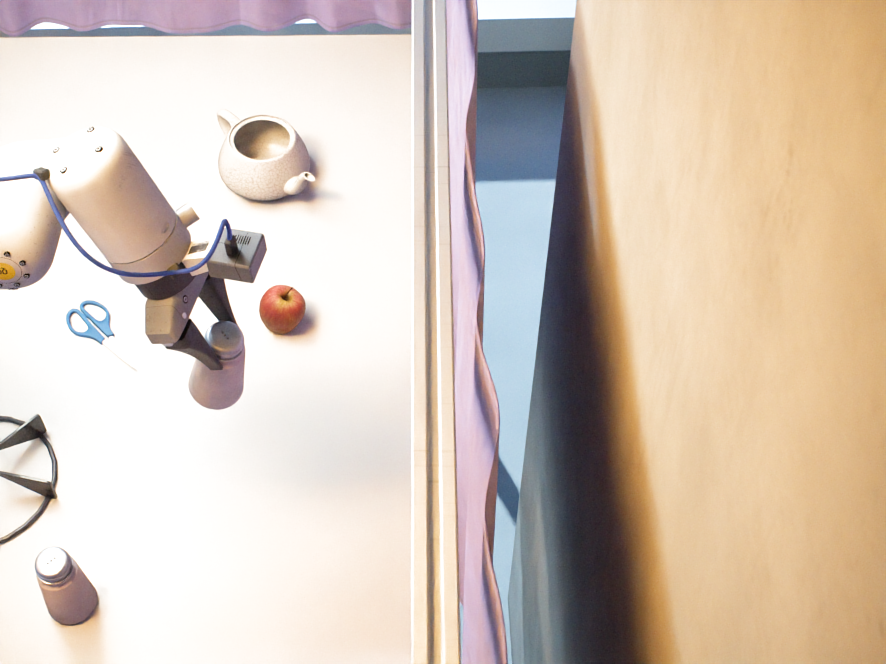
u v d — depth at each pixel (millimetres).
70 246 1812
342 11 2045
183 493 1577
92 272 1783
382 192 1866
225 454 1609
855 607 504
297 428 1630
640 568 977
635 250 968
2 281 1090
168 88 1999
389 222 1832
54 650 1459
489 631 861
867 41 477
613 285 1074
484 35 3039
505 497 2486
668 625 875
